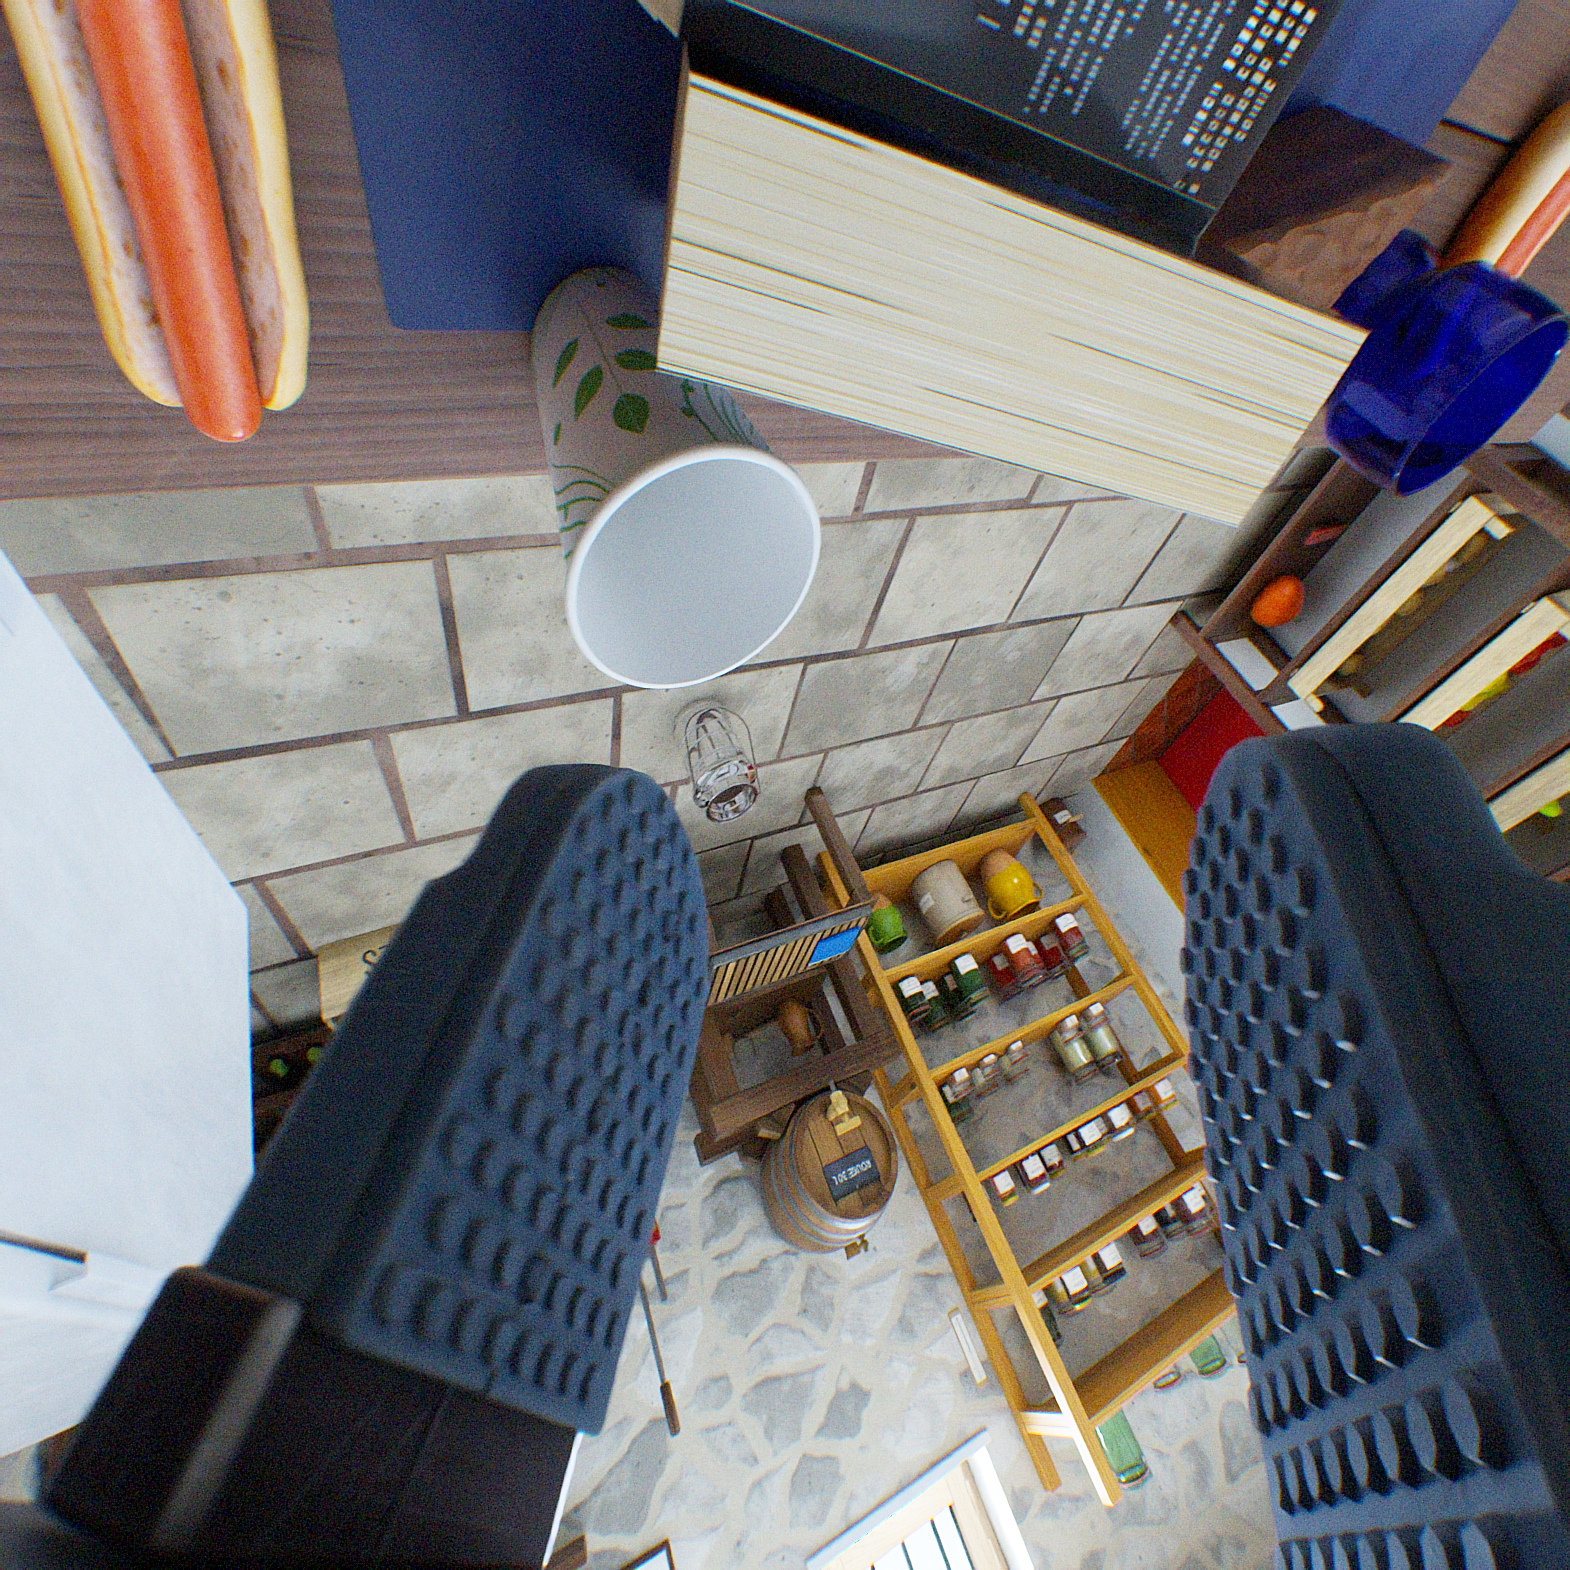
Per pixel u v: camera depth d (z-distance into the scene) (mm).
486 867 60
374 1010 53
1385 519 2179
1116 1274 2209
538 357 231
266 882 1635
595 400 196
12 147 165
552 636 1452
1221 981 61
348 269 209
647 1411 2006
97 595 1043
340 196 196
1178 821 3366
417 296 220
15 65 157
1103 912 2897
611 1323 67
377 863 1742
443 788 1648
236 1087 1343
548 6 185
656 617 245
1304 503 2070
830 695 2006
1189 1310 2324
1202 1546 2115
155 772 1305
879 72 149
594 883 66
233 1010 1403
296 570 1141
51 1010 838
